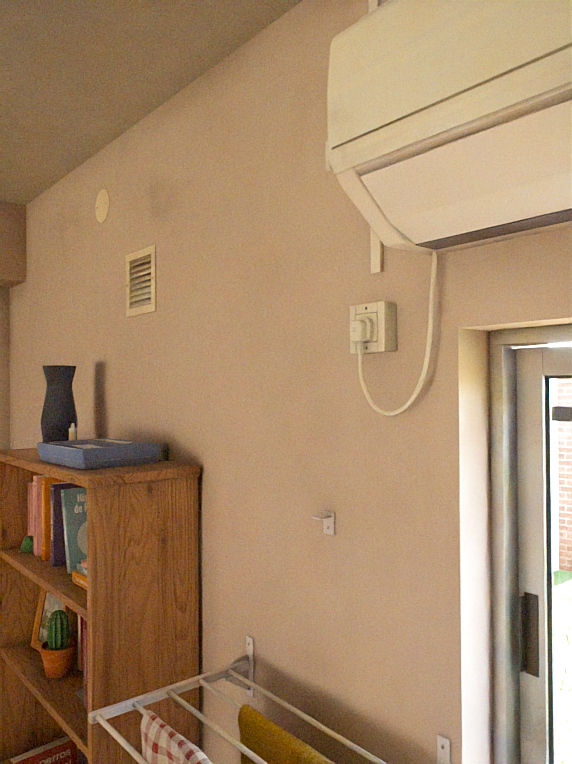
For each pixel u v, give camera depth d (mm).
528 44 590
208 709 1411
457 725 896
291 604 1184
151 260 1617
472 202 731
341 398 1080
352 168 791
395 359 986
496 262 848
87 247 1959
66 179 2101
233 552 1334
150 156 1630
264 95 1251
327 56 1108
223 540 1364
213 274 1396
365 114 753
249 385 1289
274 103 1225
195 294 1455
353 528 1057
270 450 1235
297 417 1171
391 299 992
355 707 1053
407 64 702
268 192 1240
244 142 1304
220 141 1374
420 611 947
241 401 1312
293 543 1180
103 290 1863
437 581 923
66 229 2101
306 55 1152
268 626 1239
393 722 989
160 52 1336
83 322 1984
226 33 1266
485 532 931
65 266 2108
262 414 1255
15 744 1812
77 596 1387
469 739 900
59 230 2152
